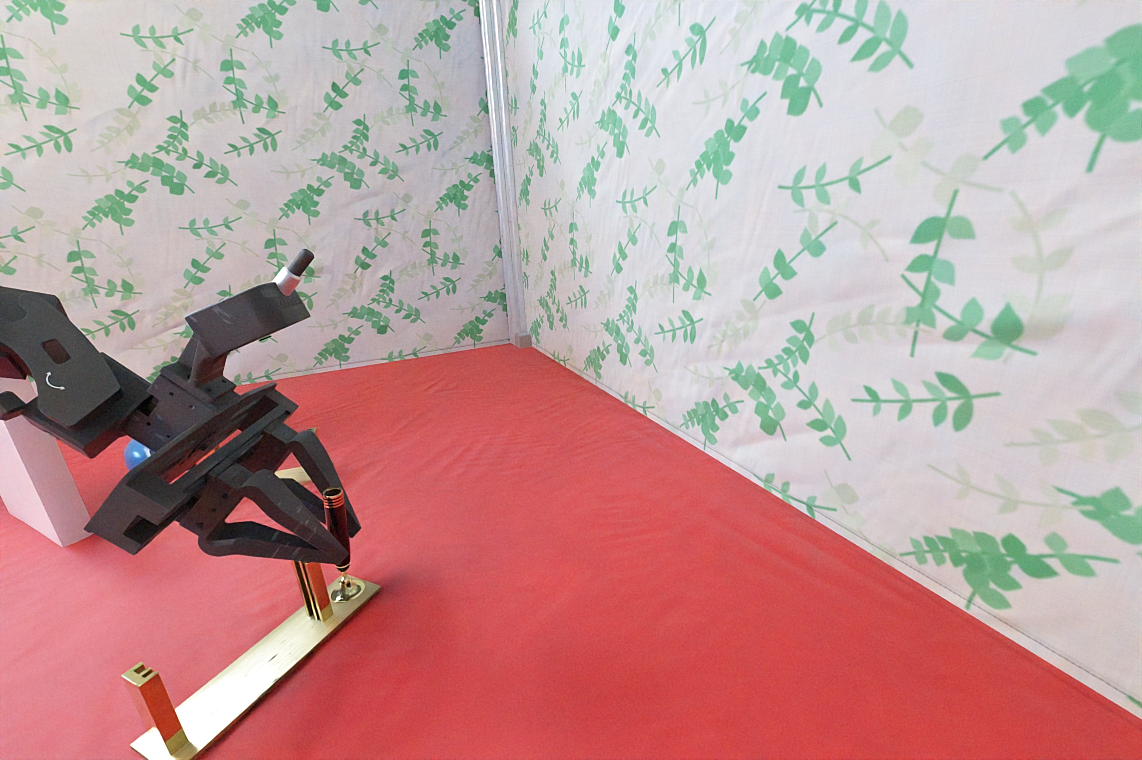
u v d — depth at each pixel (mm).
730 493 457
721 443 507
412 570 379
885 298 324
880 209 317
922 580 336
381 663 301
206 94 735
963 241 278
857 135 322
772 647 296
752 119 397
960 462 301
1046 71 234
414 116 852
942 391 303
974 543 302
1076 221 234
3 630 343
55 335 261
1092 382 239
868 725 250
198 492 275
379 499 480
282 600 356
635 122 542
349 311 899
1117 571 244
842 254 347
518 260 969
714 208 454
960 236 279
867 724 250
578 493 471
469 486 494
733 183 427
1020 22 240
